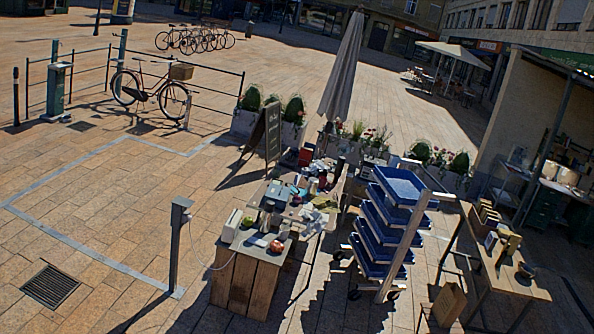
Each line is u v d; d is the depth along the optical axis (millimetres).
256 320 2793
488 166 6026
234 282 2693
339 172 3610
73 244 2964
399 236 3170
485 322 2982
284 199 2961
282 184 3357
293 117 6046
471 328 2886
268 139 5076
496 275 2702
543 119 5499
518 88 5440
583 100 5183
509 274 2749
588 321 3476
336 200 3352
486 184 6123
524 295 2511
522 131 5670
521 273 2711
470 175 5869
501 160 5849
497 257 2977
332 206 3197
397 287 3273
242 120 6179
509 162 5752
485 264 2830
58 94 5124
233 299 2760
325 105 4399
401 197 2844
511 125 5685
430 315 2584
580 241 5362
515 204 5566
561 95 5269
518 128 5671
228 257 2618
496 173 6034
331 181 3700
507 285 2592
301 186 3424
